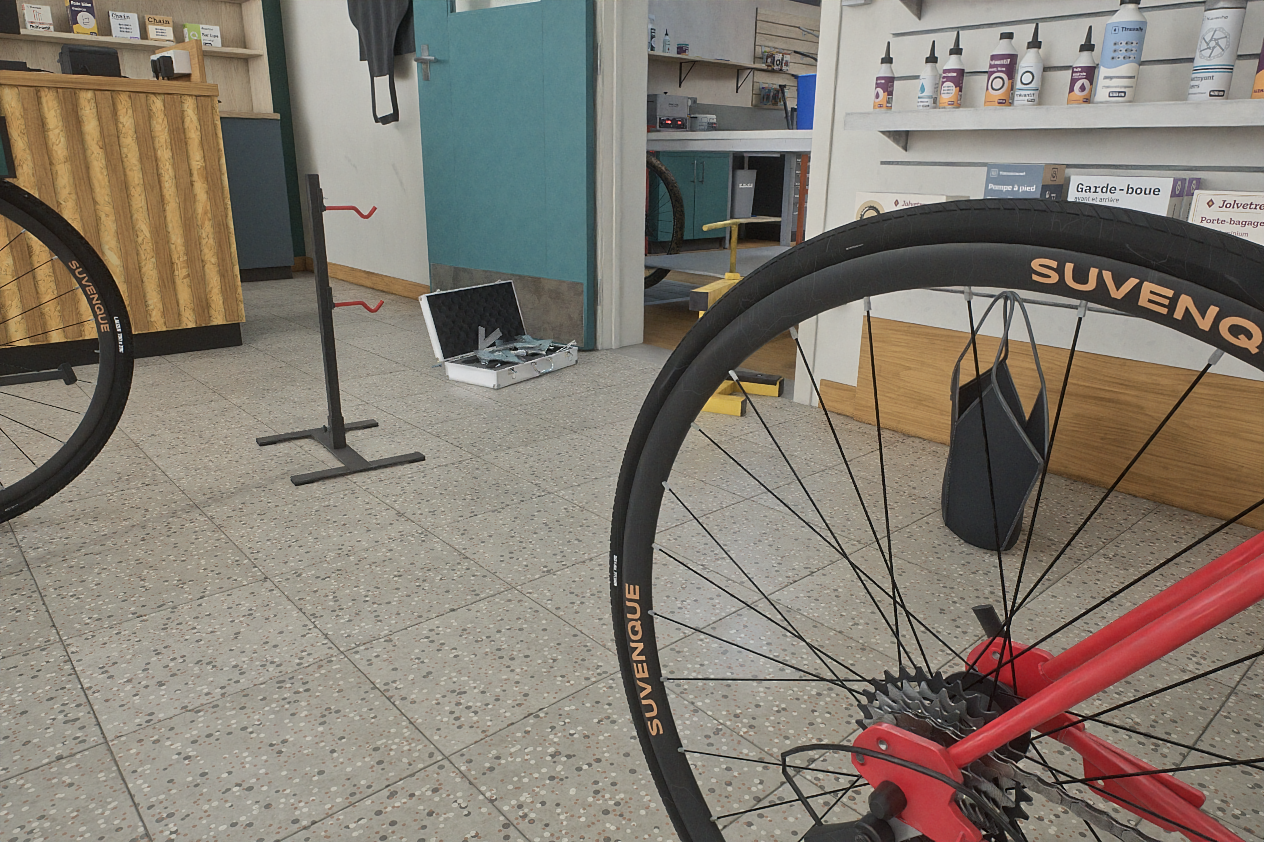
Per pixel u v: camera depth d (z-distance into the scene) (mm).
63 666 1185
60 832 897
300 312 3848
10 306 2661
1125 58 1564
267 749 1027
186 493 1792
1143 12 1673
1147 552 1589
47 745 1027
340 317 3745
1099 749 541
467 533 1623
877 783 503
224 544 1562
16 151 2582
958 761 466
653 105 6386
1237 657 1253
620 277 3170
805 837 530
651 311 4013
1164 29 1651
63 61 2958
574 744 1045
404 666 1198
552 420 2329
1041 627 1326
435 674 1181
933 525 1693
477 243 3376
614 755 1026
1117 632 506
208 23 4545
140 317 2898
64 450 1657
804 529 1665
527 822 921
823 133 2290
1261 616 1368
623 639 777
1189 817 499
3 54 4006
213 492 1799
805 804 539
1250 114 1415
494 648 1246
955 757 466
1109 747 539
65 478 1658
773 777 994
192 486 1829
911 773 483
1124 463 1860
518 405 2464
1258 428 1662
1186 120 1484
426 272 4101
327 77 4498
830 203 2330
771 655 1239
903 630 1311
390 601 1372
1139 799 522
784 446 2147
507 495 1808
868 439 2212
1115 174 1764
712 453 2087
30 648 1226
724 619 1334
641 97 3039
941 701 513
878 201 1977
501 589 1416
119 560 1494
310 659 1212
